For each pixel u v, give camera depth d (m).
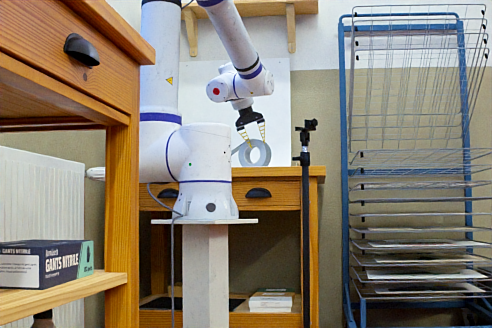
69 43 0.796
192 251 1.704
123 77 1.039
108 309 1.065
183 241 1.723
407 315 2.769
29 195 1.645
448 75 2.839
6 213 1.513
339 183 2.860
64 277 0.890
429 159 2.818
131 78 1.085
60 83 0.791
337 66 2.908
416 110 2.844
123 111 1.048
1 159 1.493
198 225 1.699
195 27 2.993
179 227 2.934
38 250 0.809
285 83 2.912
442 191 2.798
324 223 2.852
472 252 2.667
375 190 2.837
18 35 0.661
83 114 0.958
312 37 2.934
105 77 0.949
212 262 1.683
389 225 2.815
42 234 1.727
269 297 2.375
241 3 2.787
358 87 2.887
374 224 2.824
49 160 1.786
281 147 2.886
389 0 2.904
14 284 0.807
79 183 2.011
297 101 2.917
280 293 2.491
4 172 1.514
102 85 0.936
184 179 1.703
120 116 1.040
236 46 2.061
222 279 1.722
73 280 0.932
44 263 0.812
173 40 1.831
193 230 1.707
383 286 2.385
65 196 1.890
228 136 1.736
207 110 2.947
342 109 2.792
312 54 2.927
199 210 1.653
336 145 2.876
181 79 2.976
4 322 0.632
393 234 2.809
